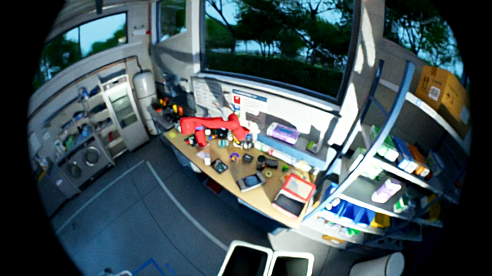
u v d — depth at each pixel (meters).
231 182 1.005
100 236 0.529
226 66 6.435
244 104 1.229
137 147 2.196
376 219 0.602
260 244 1.140
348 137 0.823
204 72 1.535
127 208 1.154
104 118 1.639
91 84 1.152
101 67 1.218
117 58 1.488
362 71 0.573
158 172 1.861
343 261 0.755
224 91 1.304
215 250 1.035
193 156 1.208
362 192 0.586
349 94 0.697
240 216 1.453
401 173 0.318
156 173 1.835
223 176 1.049
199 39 1.310
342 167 0.784
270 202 0.868
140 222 1.068
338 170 0.990
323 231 0.887
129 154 2.055
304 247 1.060
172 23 6.543
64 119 0.673
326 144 0.930
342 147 0.887
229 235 1.221
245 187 0.935
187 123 0.741
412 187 0.460
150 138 2.577
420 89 0.261
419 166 0.247
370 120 0.664
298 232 1.151
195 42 1.302
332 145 0.937
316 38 4.711
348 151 0.865
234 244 0.586
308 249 1.028
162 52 1.773
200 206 1.510
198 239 1.118
